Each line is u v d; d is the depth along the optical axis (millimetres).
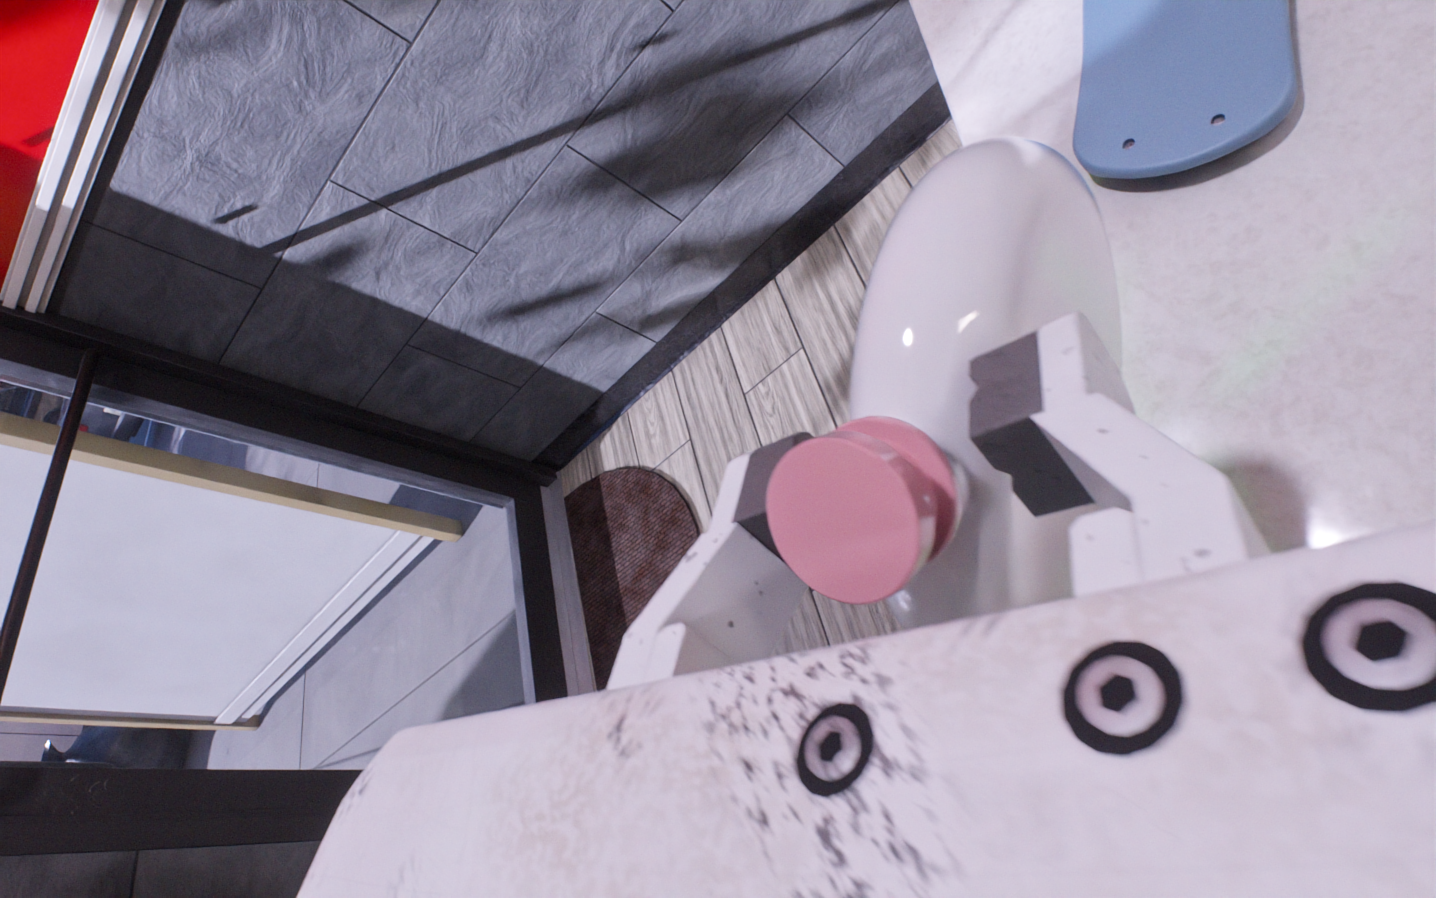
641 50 1297
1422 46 229
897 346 108
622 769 83
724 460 1736
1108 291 152
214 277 1446
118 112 1158
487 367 1820
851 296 1602
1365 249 227
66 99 1124
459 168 1391
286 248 1437
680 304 1804
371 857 110
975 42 357
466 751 109
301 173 1325
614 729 88
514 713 108
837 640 1397
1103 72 290
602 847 77
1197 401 249
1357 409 218
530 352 1814
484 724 112
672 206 1573
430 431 1947
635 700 90
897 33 1380
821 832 61
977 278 107
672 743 80
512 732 104
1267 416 234
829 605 1430
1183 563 62
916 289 108
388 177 1372
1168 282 266
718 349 1856
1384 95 233
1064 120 313
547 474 2176
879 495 92
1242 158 259
